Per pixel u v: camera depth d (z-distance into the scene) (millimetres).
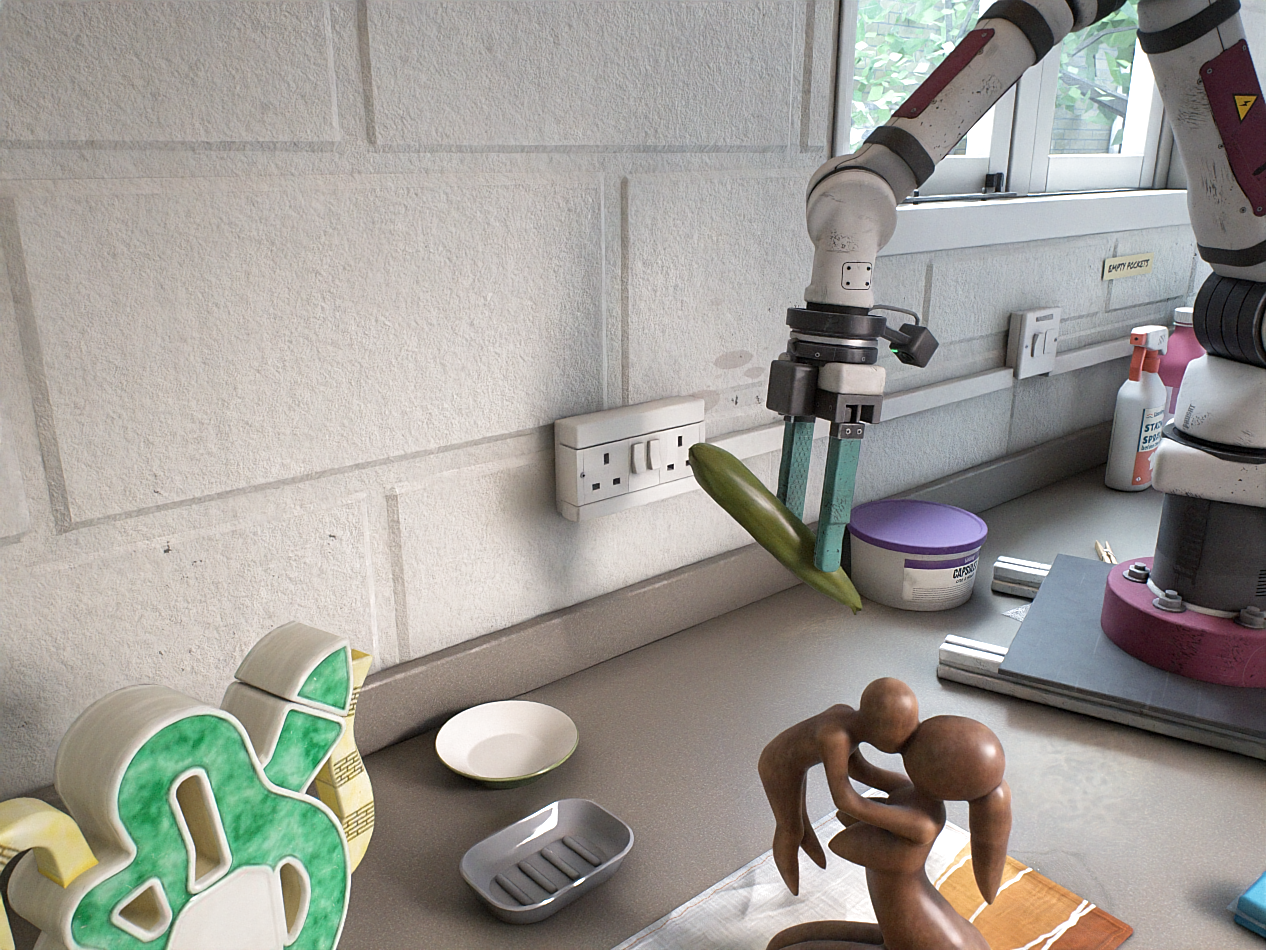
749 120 920
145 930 452
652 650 954
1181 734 808
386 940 605
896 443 1192
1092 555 1178
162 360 641
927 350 752
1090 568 1048
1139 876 659
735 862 672
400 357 748
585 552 913
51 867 420
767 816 718
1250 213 745
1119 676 834
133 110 600
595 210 832
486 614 857
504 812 722
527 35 756
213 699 718
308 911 534
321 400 716
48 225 584
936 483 1241
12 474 604
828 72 973
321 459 726
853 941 550
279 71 648
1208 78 710
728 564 1013
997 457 1353
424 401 770
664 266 896
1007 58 671
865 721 500
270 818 501
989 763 478
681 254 906
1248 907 611
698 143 887
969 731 483
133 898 440
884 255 1093
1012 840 693
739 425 1007
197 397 660
